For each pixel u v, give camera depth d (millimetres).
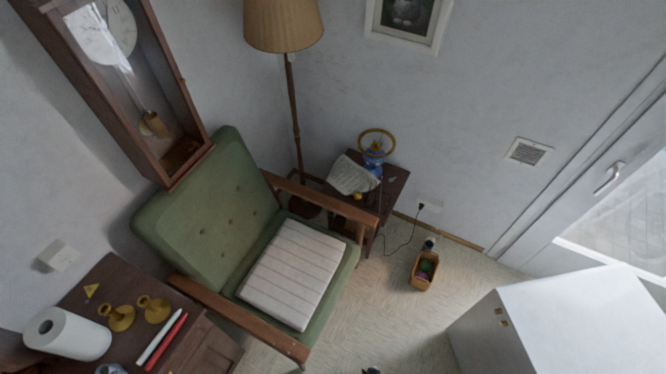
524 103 1326
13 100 831
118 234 1288
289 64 1464
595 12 1013
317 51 1626
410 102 1586
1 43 770
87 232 1163
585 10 1021
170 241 1319
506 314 1274
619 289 1307
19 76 823
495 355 1403
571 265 1844
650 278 1664
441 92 1467
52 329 894
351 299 2030
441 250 2211
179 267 1417
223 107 1553
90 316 1132
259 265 1686
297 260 1701
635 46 1027
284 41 1229
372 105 1713
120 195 1227
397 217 2359
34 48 829
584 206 1516
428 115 1592
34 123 891
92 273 1219
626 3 965
